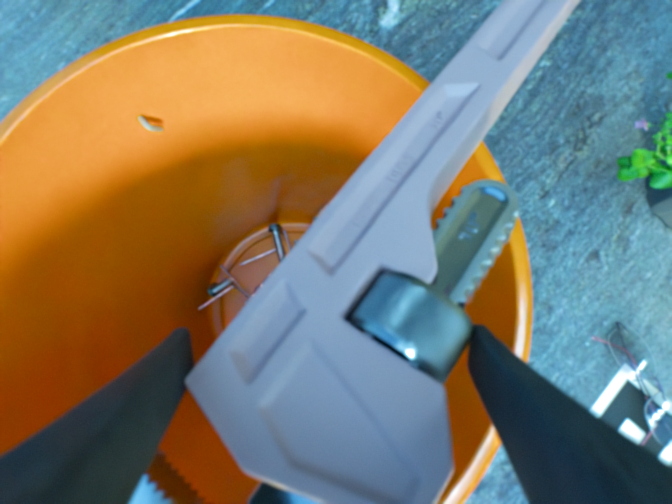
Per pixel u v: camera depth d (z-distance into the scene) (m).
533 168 0.486
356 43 0.202
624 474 0.060
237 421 0.099
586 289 0.465
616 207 0.481
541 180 0.484
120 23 0.505
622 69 0.509
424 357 0.097
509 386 0.086
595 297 0.463
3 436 0.187
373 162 0.130
